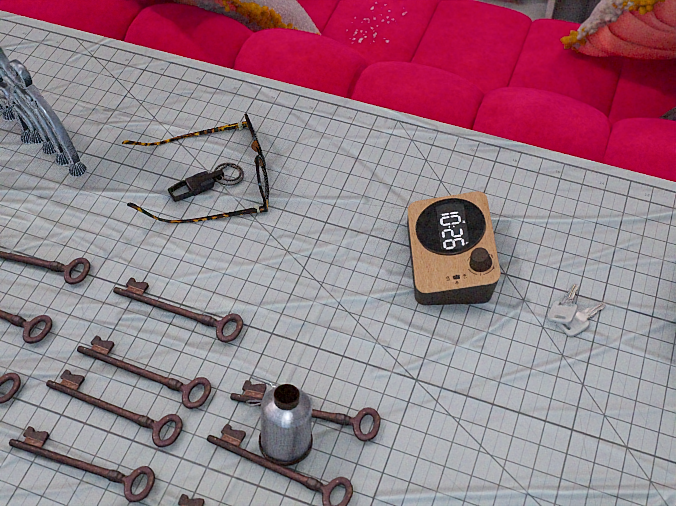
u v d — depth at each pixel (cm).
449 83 154.0
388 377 87.4
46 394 86.6
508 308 92.1
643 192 101.3
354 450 82.9
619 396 86.0
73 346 89.8
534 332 90.4
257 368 88.1
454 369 87.9
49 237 98.0
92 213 100.0
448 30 203.9
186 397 85.3
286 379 87.4
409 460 82.3
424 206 96.6
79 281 93.6
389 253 96.4
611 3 172.4
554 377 87.3
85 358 88.9
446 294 90.7
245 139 106.6
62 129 96.8
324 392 86.5
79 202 101.0
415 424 84.4
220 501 80.1
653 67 195.7
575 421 84.5
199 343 89.9
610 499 80.0
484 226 93.0
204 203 100.8
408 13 207.4
